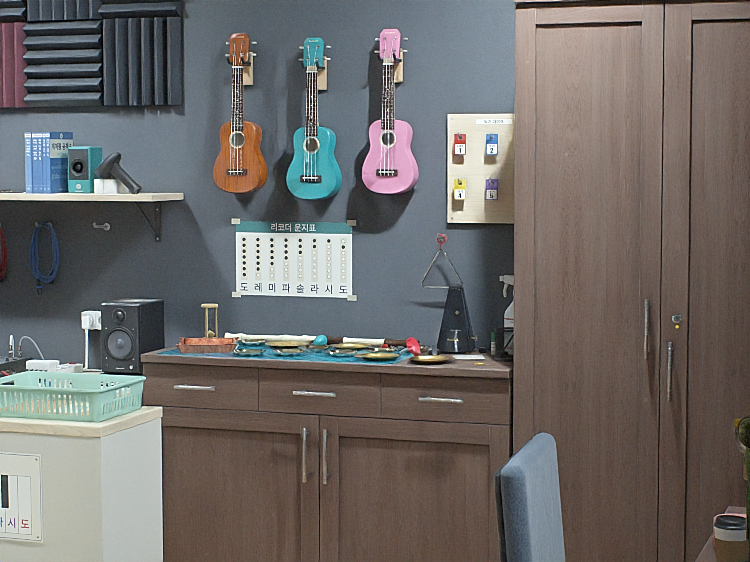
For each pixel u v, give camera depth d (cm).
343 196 541.3
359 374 494.5
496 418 481.2
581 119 465.3
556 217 469.9
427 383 487.5
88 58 564.7
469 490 486.5
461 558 489.0
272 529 508.9
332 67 539.1
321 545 503.0
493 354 515.1
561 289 471.0
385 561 497.2
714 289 456.4
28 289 583.8
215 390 510.9
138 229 567.4
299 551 506.5
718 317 456.6
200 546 517.7
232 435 511.0
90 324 570.9
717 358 457.6
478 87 523.2
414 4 528.1
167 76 557.5
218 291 559.1
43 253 580.7
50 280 575.7
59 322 580.7
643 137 459.0
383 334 540.4
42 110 576.4
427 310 534.6
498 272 525.7
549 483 325.7
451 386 485.1
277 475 507.0
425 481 490.9
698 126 454.4
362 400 494.8
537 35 467.6
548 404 474.9
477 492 485.8
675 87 455.0
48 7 569.8
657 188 458.8
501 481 302.2
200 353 518.3
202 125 556.3
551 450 330.5
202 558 517.8
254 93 549.0
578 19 462.6
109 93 563.2
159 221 563.8
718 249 455.2
